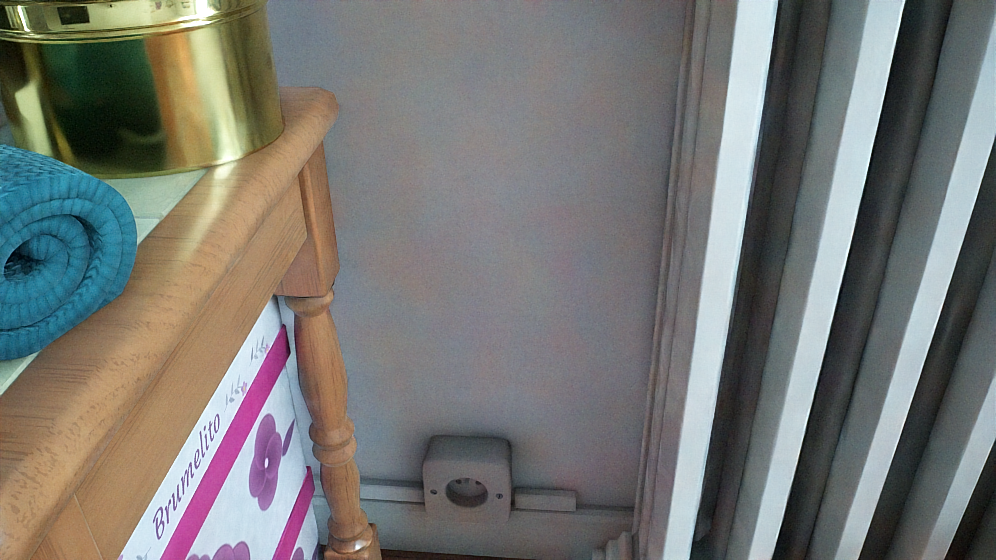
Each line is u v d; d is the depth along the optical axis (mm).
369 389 756
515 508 809
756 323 511
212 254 352
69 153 404
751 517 520
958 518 497
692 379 459
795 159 444
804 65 421
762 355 512
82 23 365
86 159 404
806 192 411
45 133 402
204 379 384
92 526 293
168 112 395
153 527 410
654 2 550
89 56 375
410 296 697
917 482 515
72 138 399
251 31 409
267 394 568
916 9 409
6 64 390
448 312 702
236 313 420
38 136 406
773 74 485
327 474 656
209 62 394
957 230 396
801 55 424
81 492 286
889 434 467
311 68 598
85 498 288
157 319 308
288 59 596
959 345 493
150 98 389
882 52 355
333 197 653
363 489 812
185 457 445
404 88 600
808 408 462
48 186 274
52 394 265
